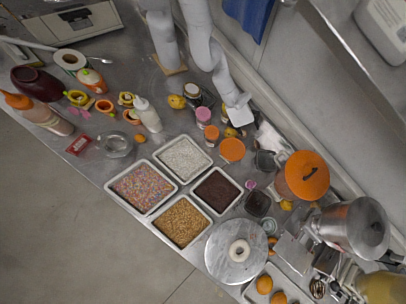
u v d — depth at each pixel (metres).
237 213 0.834
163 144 0.766
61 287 1.147
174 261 1.419
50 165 1.242
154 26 0.648
